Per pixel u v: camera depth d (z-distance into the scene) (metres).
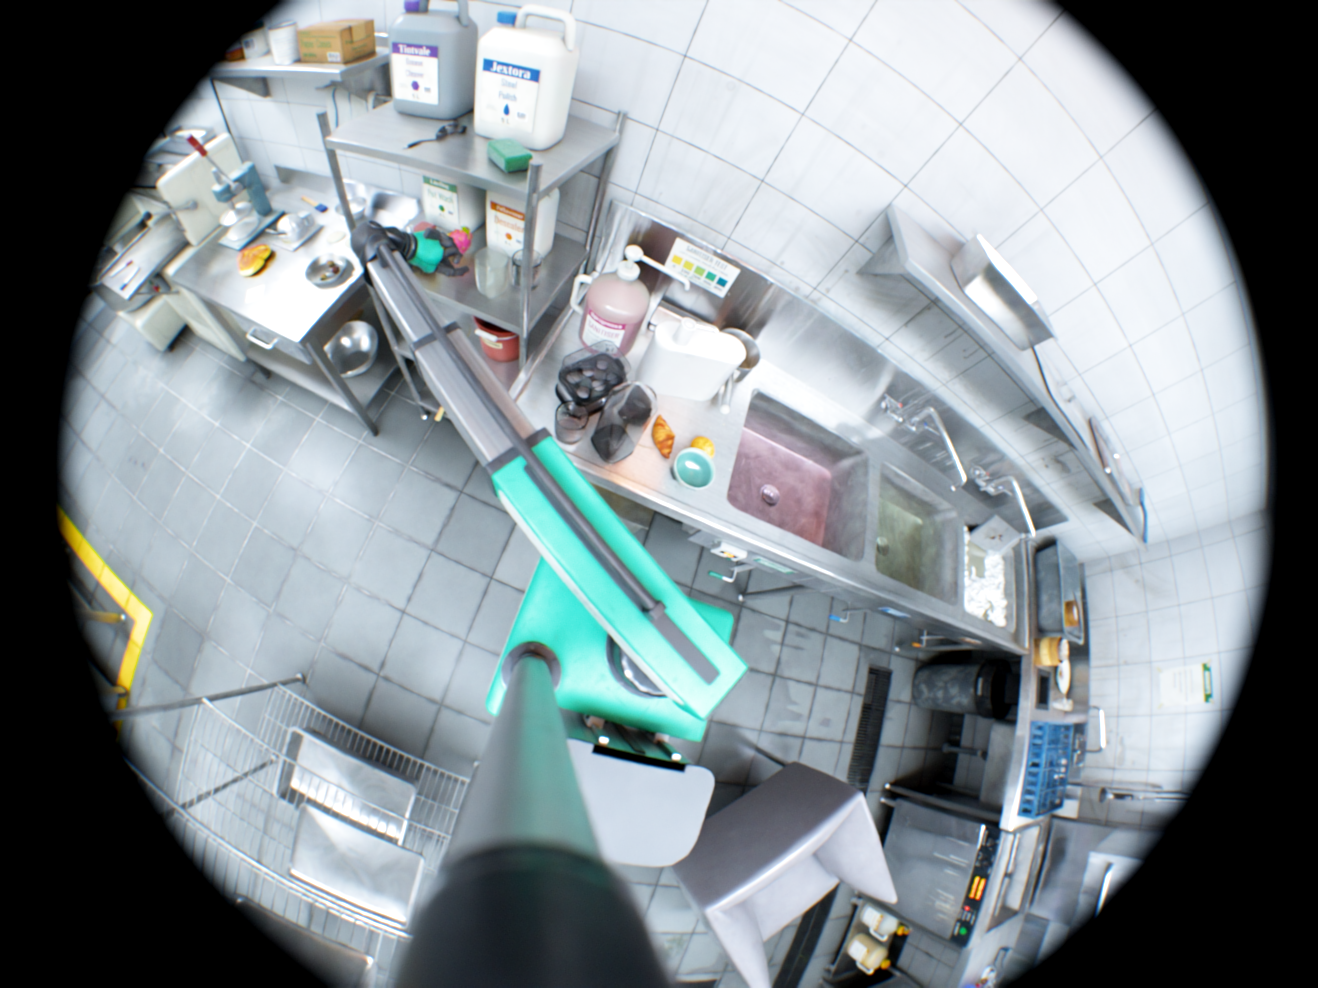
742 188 0.832
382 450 1.544
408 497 1.526
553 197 0.856
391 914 0.527
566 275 1.035
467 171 0.544
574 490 0.454
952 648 1.746
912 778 1.845
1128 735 0.972
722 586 1.896
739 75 0.582
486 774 0.117
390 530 1.451
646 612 0.412
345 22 0.404
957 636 1.390
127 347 1.004
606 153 0.829
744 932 0.737
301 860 0.495
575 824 0.089
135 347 1.035
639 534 1.847
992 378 1.024
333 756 0.909
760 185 0.810
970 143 0.523
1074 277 0.630
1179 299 0.467
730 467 1.110
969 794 1.626
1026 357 0.720
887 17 0.377
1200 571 0.917
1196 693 0.718
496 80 0.482
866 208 0.765
